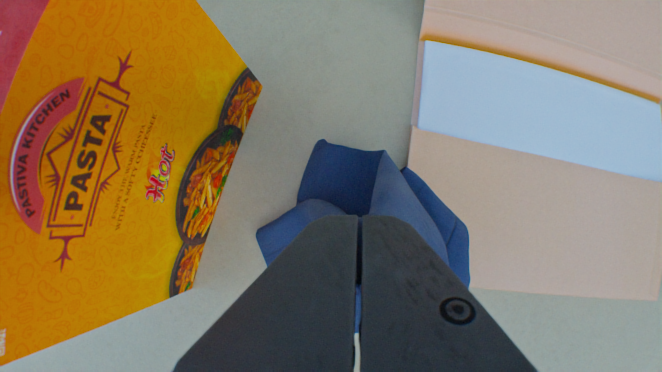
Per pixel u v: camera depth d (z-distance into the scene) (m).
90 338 0.290
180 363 0.051
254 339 0.057
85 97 0.109
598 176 0.239
